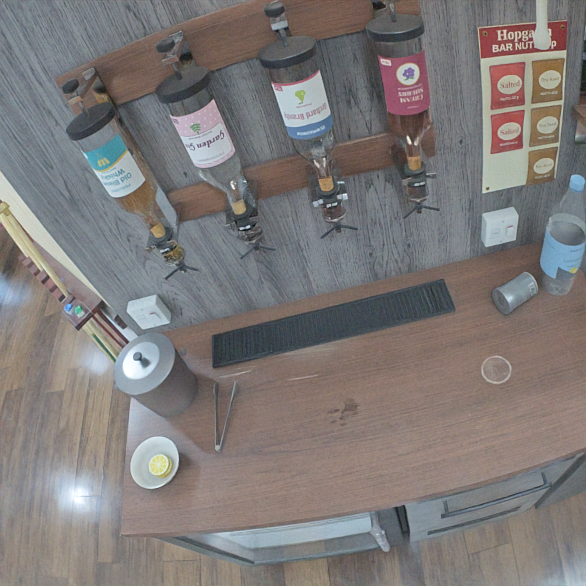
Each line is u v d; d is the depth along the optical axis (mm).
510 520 1480
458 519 1253
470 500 1046
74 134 638
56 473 2132
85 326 1697
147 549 1782
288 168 889
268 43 687
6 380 2652
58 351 2672
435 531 1369
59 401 2424
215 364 1152
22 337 2858
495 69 726
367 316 1119
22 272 3340
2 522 2010
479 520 1355
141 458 1024
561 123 829
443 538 1523
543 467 899
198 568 1685
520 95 762
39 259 1217
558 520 1410
